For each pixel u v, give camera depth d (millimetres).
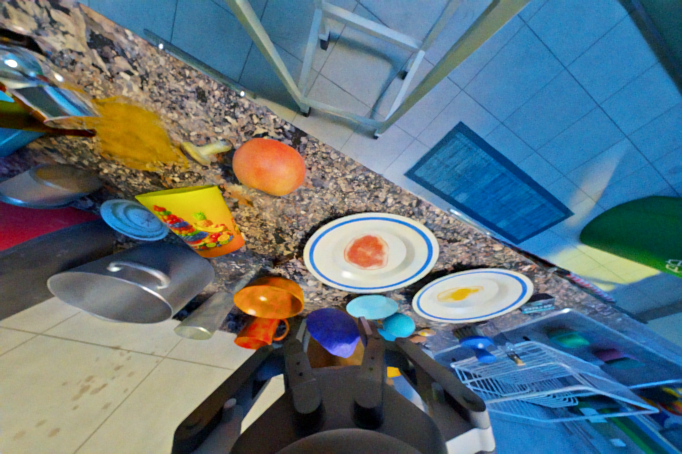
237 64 770
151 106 188
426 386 89
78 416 226
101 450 214
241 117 191
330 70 773
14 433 199
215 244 224
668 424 687
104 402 243
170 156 217
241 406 78
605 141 904
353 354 300
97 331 298
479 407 69
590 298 358
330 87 807
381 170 1019
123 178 235
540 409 669
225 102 184
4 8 150
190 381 299
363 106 845
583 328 428
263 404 317
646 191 1049
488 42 711
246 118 192
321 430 63
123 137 205
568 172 998
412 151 956
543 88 789
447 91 804
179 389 285
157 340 324
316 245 273
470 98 817
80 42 160
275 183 165
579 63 740
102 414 235
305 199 246
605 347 490
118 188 244
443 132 899
